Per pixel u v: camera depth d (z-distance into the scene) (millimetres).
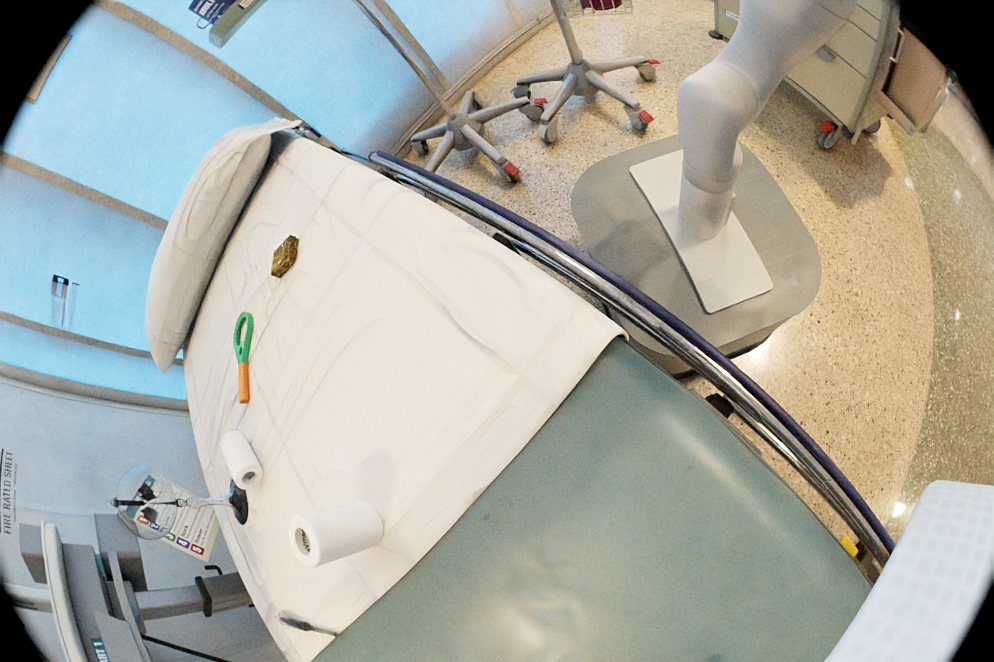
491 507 229
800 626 115
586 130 984
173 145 577
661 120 872
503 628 208
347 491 286
